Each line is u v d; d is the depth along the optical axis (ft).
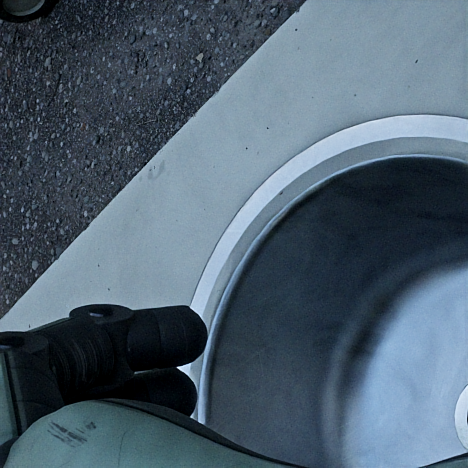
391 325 2.043
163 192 2.082
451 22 1.544
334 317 2.038
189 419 0.375
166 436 0.350
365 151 1.661
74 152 7.511
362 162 1.672
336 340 2.065
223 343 1.934
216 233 1.936
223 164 1.942
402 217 1.830
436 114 1.543
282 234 1.846
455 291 1.936
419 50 1.590
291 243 1.870
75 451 0.349
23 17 7.979
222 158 1.946
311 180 1.752
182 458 0.337
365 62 1.681
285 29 1.845
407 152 1.590
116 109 7.127
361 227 1.863
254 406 1.985
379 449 2.035
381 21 1.661
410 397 2.005
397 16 1.634
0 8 7.773
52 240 7.625
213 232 1.943
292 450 2.011
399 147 1.604
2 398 0.444
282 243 1.864
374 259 1.960
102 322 0.585
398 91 1.617
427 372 1.984
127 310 0.613
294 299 1.971
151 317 0.611
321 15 1.775
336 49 1.737
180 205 2.033
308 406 2.054
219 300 1.912
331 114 1.731
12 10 7.911
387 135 1.625
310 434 2.046
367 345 2.071
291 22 1.835
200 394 1.934
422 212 1.801
